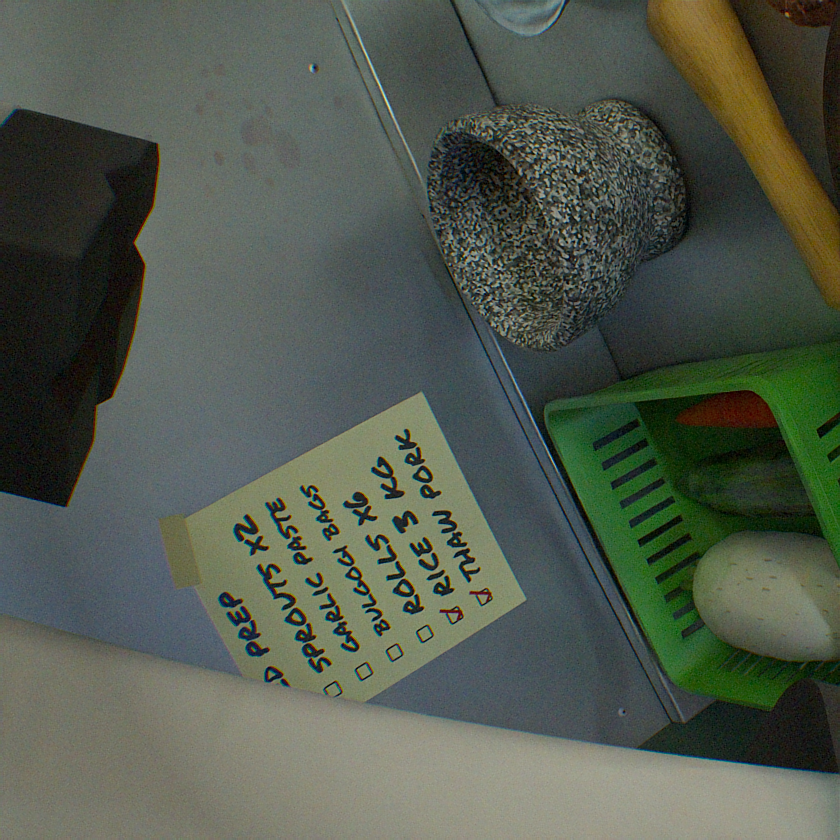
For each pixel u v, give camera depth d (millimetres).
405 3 825
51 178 61
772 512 748
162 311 722
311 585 757
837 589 704
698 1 626
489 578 831
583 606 870
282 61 786
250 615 730
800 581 718
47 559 658
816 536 774
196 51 751
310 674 747
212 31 758
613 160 703
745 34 653
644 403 854
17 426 62
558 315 755
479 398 845
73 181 62
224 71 761
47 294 58
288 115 786
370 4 810
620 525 841
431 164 736
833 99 528
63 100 694
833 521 642
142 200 70
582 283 680
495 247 784
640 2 703
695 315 796
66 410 62
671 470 862
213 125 754
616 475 841
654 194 734
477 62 855
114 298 71
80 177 62
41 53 686
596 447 873
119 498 691
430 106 829
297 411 768
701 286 778
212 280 744
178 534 710
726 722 929
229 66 764
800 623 715
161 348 719
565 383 865
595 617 875
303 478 764
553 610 856
